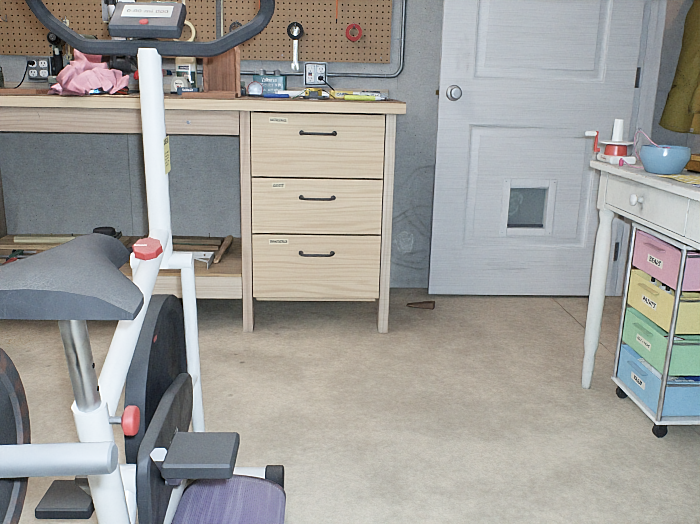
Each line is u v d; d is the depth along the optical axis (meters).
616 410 2.095
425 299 3.133
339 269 2.619
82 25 2.913
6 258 2.671
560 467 1.774
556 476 1.732
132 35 1.226
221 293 2.623
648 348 1.969
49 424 1.928
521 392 2.205
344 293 2.645
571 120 2.987
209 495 1.461
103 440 0.963
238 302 3.027
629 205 1.901
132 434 0.956
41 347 2.472
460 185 3.040
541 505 1.611
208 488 1.488
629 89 2.964
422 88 3.068
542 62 2.921
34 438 1.851
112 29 1.216
